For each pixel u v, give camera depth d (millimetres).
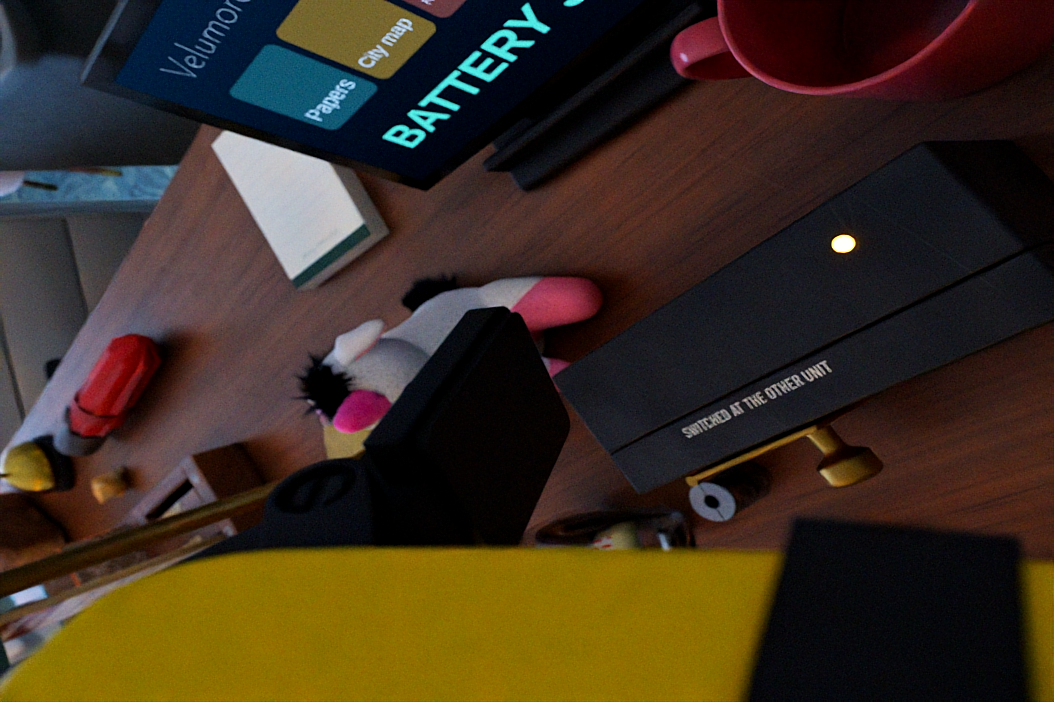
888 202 272
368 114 421
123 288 828
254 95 400
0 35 876
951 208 261
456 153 460
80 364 940
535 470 126
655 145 421
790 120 377
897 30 339
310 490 98
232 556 67
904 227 271
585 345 485
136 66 377
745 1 293
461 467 106
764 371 315
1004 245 255
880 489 398
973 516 375
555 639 50
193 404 807
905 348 281
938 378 367
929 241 267
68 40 921
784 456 424
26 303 1576
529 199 481
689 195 417
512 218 493
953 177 259
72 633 65
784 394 312
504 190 491
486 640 52
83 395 832
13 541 1062
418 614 55
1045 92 318
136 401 860
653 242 437
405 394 108
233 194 667
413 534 99
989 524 372
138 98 397
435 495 103
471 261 524
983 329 265
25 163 1228
